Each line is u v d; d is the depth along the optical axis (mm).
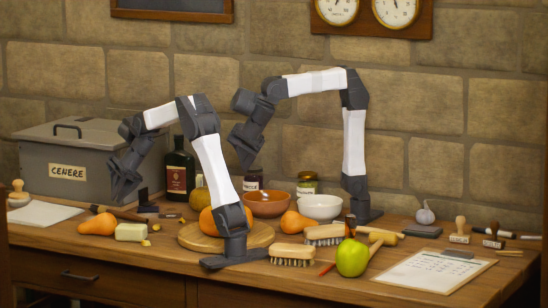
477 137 3620
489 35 3534
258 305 3354
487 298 3055
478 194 3651
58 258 3681
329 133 3858
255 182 3921
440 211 3722
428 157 3707
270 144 3976
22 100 4463
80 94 4323
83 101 4327
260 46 3918
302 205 3689
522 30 3487
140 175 3636
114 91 4245
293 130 3921
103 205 3878
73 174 3911
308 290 3210
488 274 3229
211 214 3495
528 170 3558
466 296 3071
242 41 3950
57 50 4334
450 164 3676
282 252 3319
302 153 3921
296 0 3826
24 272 3762
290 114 3919
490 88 3566
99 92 4280
